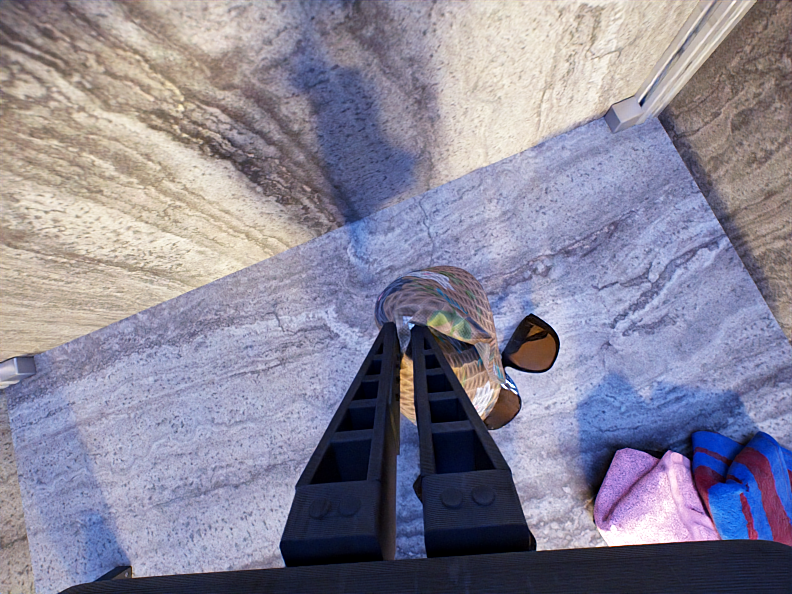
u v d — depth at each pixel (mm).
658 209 476
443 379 117
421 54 293
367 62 281
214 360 533
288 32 238
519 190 506
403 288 189
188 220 389
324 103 304
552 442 453
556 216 493
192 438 520
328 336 514
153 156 293
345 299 518
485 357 194
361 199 479
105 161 281
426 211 520
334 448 94
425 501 74
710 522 376
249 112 286
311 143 345
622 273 471
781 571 53
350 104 316
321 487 80
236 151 320
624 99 479
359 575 59
